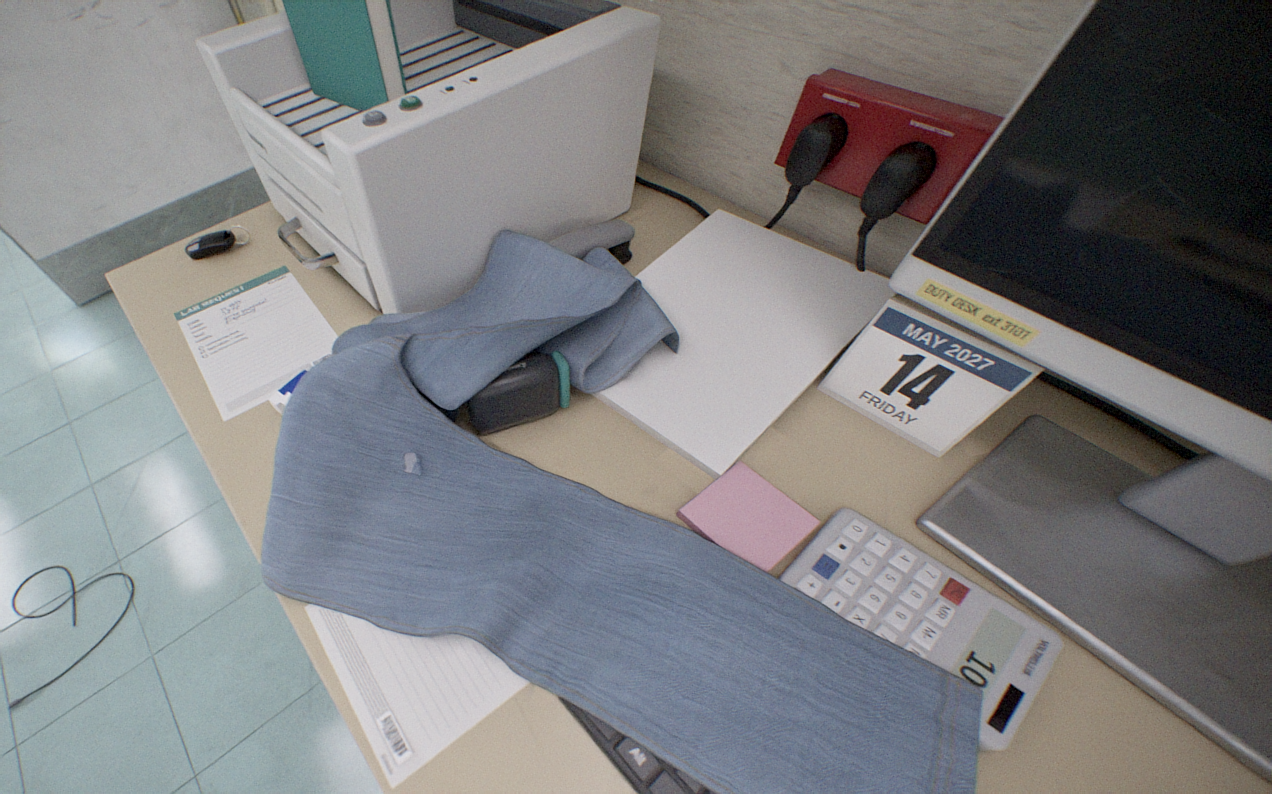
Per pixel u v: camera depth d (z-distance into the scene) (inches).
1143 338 11.32
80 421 60.71
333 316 23.01
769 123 21.95
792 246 21.19
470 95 16.33
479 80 16.86
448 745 13.21
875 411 17.44
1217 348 10.52
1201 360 10.79
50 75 56.97
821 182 20.32
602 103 19.70
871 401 17.41
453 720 13.52
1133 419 16.52
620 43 18.38
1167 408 11.70
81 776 39.65
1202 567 13.66
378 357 15.34
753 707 12.25
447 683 14.04
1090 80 9.98
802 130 19.03
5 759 40.78
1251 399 10.53
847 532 14.87
